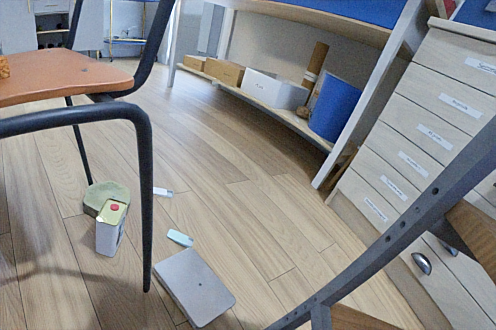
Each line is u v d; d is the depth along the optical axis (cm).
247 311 51.0
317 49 74.6
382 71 35.8
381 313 44.0
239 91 110.5
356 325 21.9
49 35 223.5
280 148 105.6
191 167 88.7
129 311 53.1
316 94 85.0
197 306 50.3
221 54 157.8
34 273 60.1
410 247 41.0
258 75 95.0
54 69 25.7
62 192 79.6
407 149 35.6
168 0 15.7
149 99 141.6
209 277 54.8
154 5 202.7
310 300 27.3
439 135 24.6
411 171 36.2
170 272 56.2
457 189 6.9
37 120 18.6
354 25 38.5
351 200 62.6
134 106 20.3
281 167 92.5
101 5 181.3
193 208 73.6
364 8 30.1
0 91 20.3
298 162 97.3
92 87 20.6
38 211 74.2
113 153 94.9
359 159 54.6
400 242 13.1
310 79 88.4
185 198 76.7
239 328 48.6
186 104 138.4
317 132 78.2
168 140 102.9
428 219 9.9
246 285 55.5
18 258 63.2
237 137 109.4
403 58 38.7
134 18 227.6
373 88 41.6
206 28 160.8
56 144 101.2
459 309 24.6
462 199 7.2
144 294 55.6
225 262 60.3
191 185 81.3
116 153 94.9
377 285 50.2
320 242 63.4
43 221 71.4
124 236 66.9
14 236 68.1
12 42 191.7
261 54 123.7
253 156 97.1
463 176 6.1
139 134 23.0
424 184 32.9
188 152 96.3
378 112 65.3
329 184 79.9
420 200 10.5
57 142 102.4
